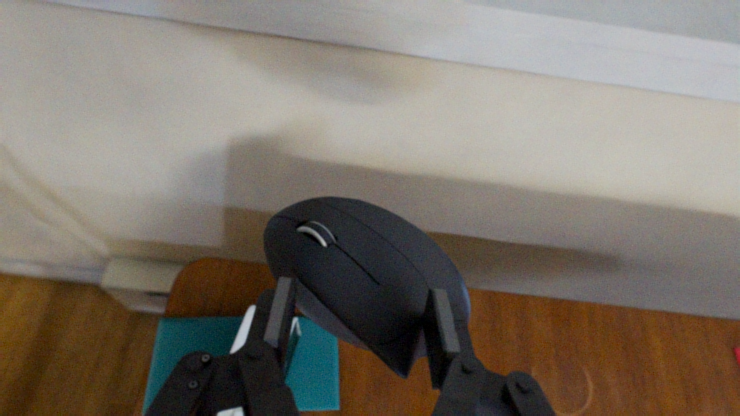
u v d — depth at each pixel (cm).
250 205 69.8
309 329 38.0
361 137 52.5
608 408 37.7
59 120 54.6
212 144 56.3
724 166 51.4
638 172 53.8
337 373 36.5
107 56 44.6
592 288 88.0
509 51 38.9
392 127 50.4
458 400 14.3
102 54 44.4
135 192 69.3
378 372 37.1
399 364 17.7
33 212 79.1
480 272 85.7
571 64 39.5
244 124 52.2
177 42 42.3
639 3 37.7
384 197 64.1
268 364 14.7
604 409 37.6
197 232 80.6
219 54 43.1
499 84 43.4
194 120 52.4
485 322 40.2
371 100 46.9
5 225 85.4
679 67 38.8
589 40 37.2
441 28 37.4
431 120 48.8
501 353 39.0
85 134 56.8
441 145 52.5
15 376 99.7
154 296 95.9
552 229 68.2
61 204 75.3
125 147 58.6
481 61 40.1
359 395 36.1
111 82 47.9
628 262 76.1
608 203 60.4
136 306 103.8
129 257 95.1
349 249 20.4
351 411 35.4
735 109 43.6
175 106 50.5
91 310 108.3
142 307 104.1
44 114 53.8
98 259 97.9
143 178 65.3
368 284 19.3
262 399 13.0
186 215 74.8
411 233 23.9
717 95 41.2
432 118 48.5
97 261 99.1
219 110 50.4
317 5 36.5
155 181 65.7
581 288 88.5
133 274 94.2
